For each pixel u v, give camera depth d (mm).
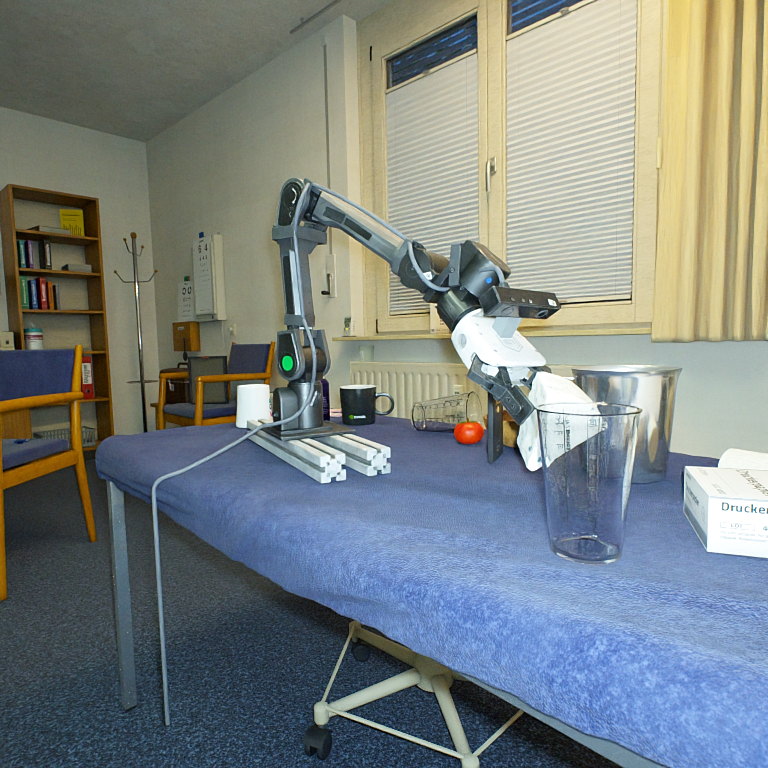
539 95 2184
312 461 799
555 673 379
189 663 1431
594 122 2044
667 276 1714
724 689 321
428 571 490
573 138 2097
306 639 1533
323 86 2931
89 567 2066
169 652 1484
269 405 1317
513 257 2319
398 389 2547
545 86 2165
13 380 2243
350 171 2871
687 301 1614
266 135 3324
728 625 384
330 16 2802
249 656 1456
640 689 342
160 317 4562
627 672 351
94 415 4288
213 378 3021
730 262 1617
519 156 2266
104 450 1175
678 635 368
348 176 2862
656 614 401
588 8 2021
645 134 1908
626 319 2002
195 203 3999
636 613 403
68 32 2893
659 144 1674
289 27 2892
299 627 1598
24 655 1485
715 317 1567
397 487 739
